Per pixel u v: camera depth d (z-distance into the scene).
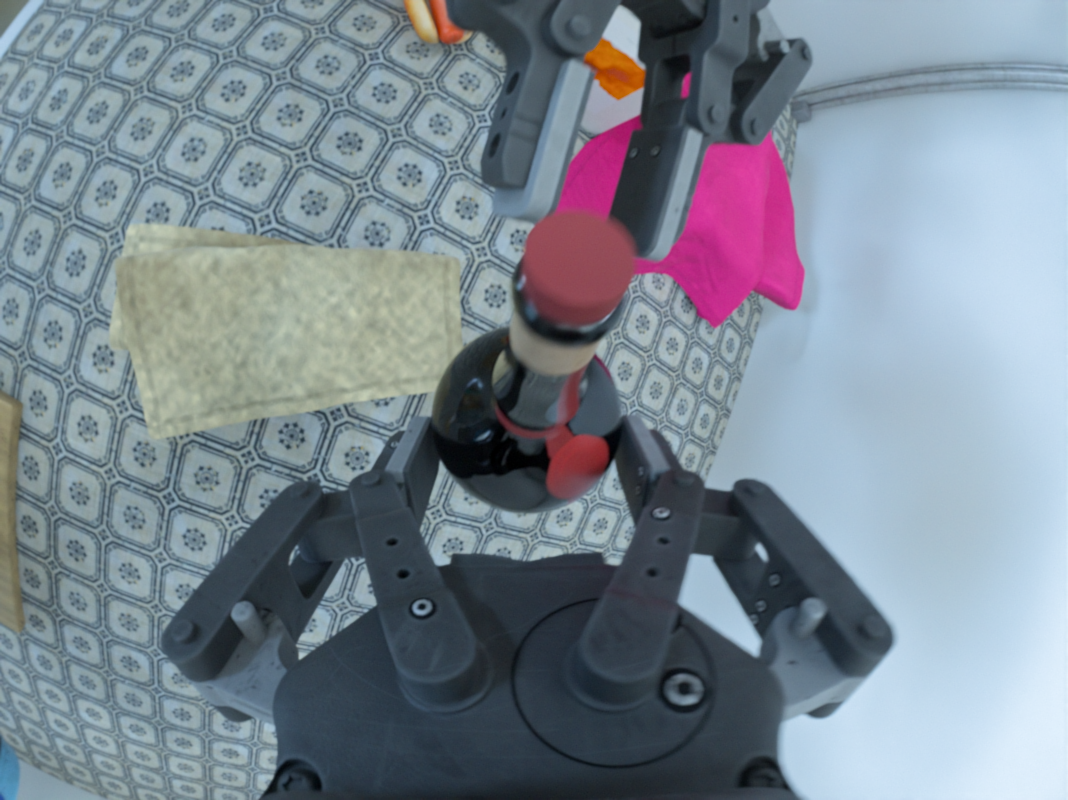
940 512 0.251
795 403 0.419
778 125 0.474
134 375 0.190
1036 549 0.155
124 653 0.192
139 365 0.187
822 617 0.060
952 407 0.265
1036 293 0.191
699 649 0.058
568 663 0.056
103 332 0.173
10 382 0.132
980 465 0.227
